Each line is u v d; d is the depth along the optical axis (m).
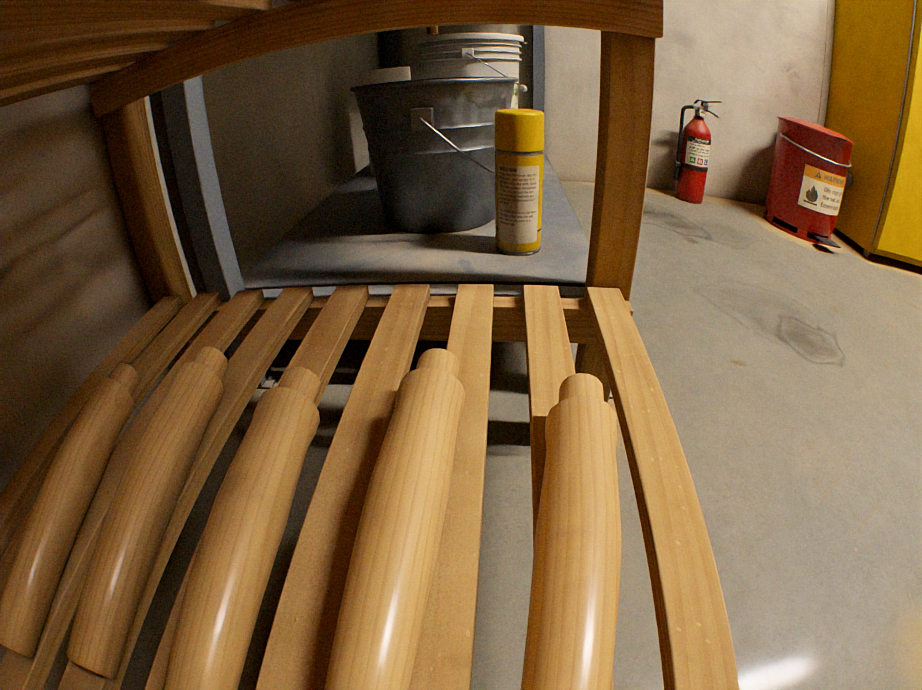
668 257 0.972
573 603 0.137
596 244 0.371
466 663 0.147
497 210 0.576
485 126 0.572
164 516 0.182
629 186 0.329
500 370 0.647
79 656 0.101
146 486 0.177
